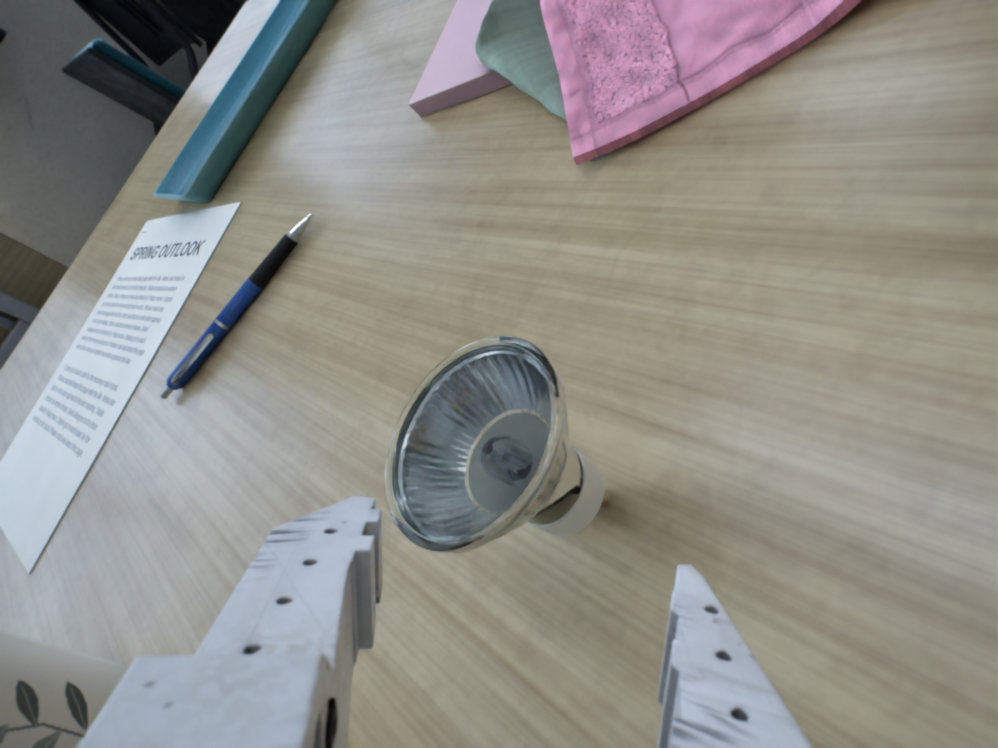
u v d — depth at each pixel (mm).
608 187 227
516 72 276
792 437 149
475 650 176
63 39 1930
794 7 202
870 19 189
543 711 156
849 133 176
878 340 146
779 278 169
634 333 191
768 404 156
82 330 588
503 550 185
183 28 1674
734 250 182
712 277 183
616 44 245
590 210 228
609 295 204
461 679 175
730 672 79
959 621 116
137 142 2109
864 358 147
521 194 258
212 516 296
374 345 276
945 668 114
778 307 166
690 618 89
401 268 290
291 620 81
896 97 172
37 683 185
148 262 553
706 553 149
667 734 82
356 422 259
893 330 145
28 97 1908
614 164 231
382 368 264
